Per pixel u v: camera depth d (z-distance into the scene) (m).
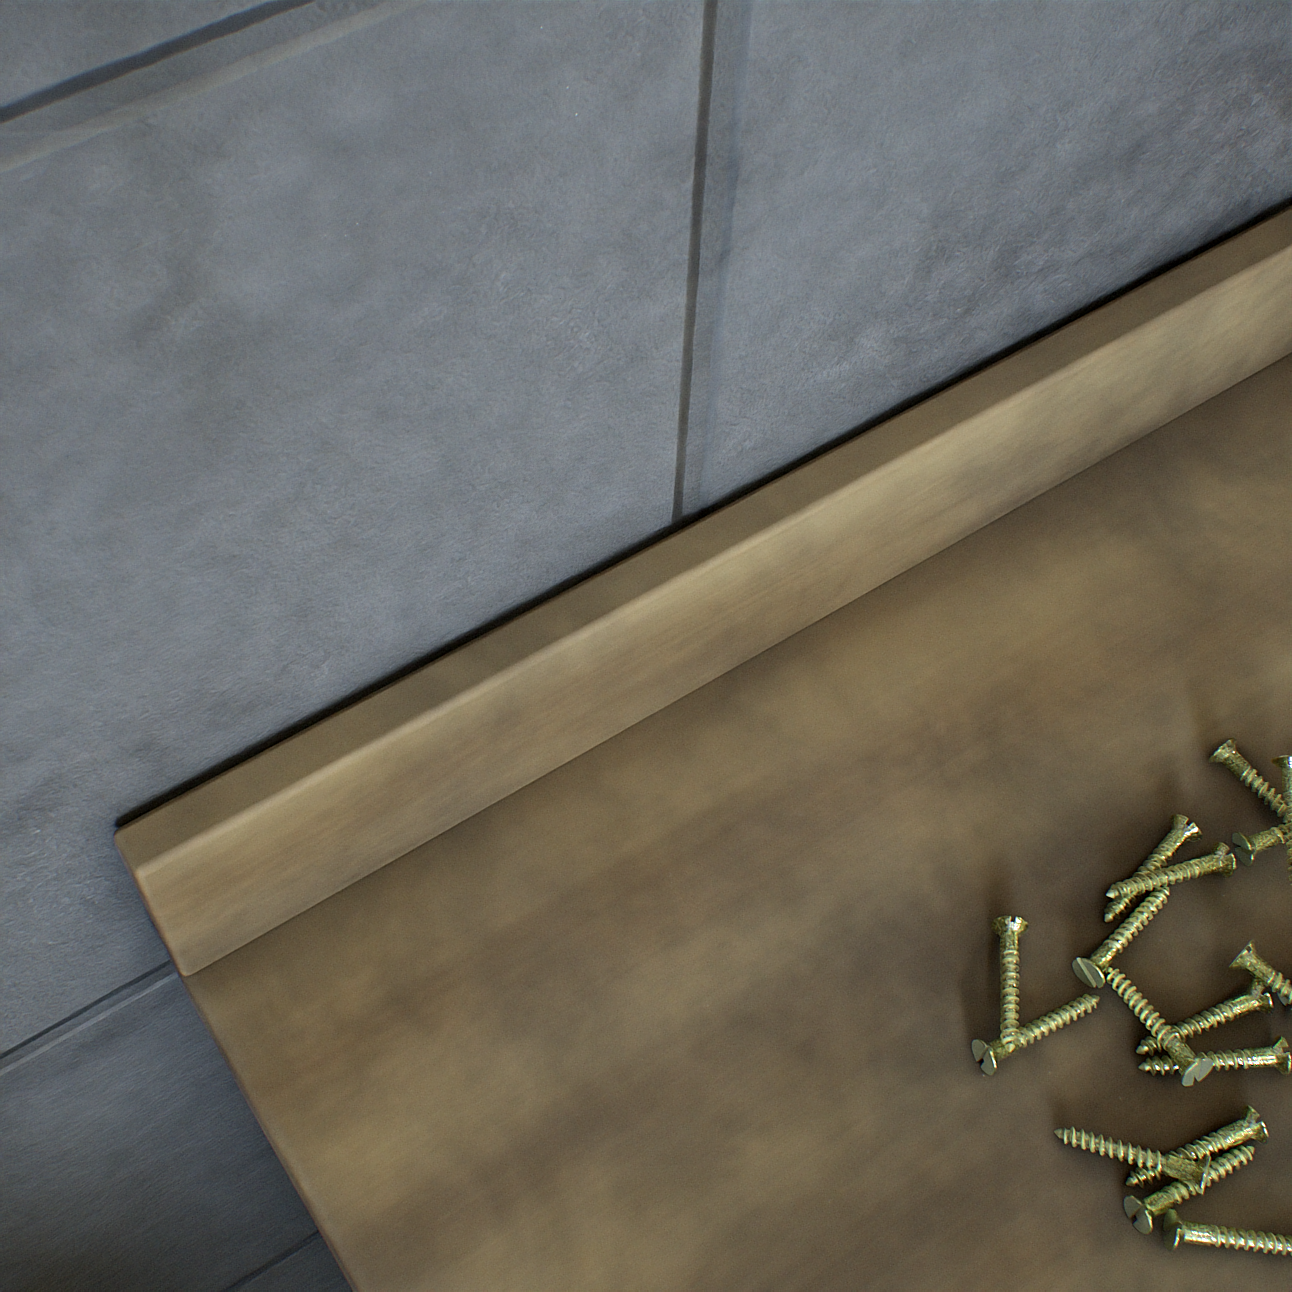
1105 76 0.360
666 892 0.397
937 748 0.418
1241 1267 0.357
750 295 0.344
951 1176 0.365
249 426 0.290
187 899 0.359
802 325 0.363
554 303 0.312
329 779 0.357
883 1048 0.379
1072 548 0.450
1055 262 0.403
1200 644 0.435
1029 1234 0.360
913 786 0.413
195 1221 0.526
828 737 0.419
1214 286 0.430
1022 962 0.390
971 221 0.371
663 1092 0.373
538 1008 0.383
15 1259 0.473
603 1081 0.374
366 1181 0.362
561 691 0.386
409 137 0.265
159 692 0.329
